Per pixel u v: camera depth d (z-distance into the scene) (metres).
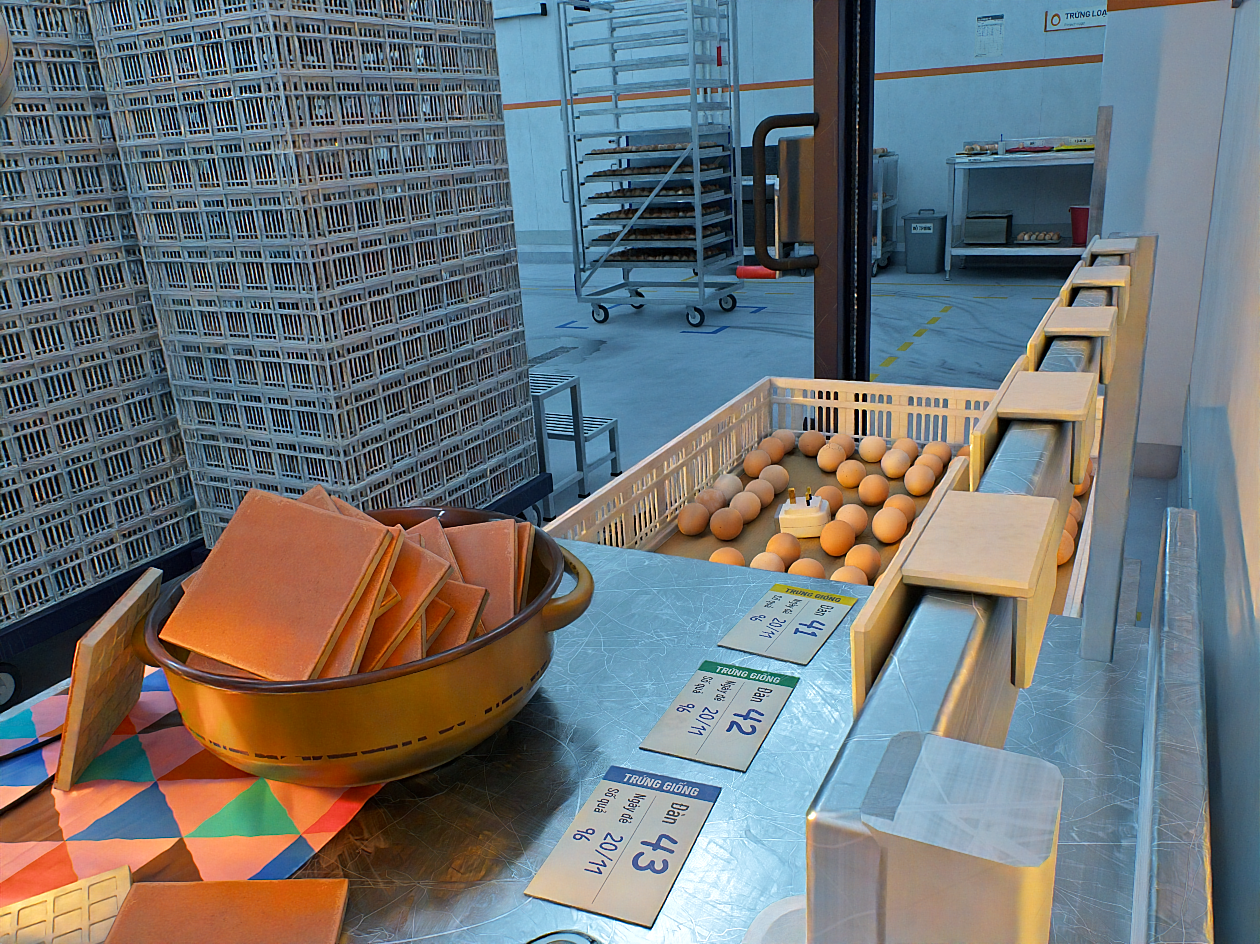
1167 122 3.004
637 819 0.519
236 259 2.283
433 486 2.643
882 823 0.109
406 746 0.526
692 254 6.372
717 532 1.346
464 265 2.656
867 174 2.093
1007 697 0.301
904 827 0.108
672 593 0.770
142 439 2.906
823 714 0.601
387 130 2.355
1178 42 2.928
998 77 7.509
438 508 0.723
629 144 6.820
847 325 2.217
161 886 0.466
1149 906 0.329
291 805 0.548
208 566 0.569
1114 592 0.621
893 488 1.513
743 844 0.498
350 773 0.528
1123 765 0.538
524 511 3.079
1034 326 5.716
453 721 0.536
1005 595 0.155
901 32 7.722
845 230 2.143
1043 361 0.300
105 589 2.484
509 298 2.854
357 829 0.527
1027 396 0.252
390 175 2.379
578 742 0.589
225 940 0.438
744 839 0.501
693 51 5.700
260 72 2.073
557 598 0.592
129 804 0.558
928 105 7.798
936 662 0.140
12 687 2.372
